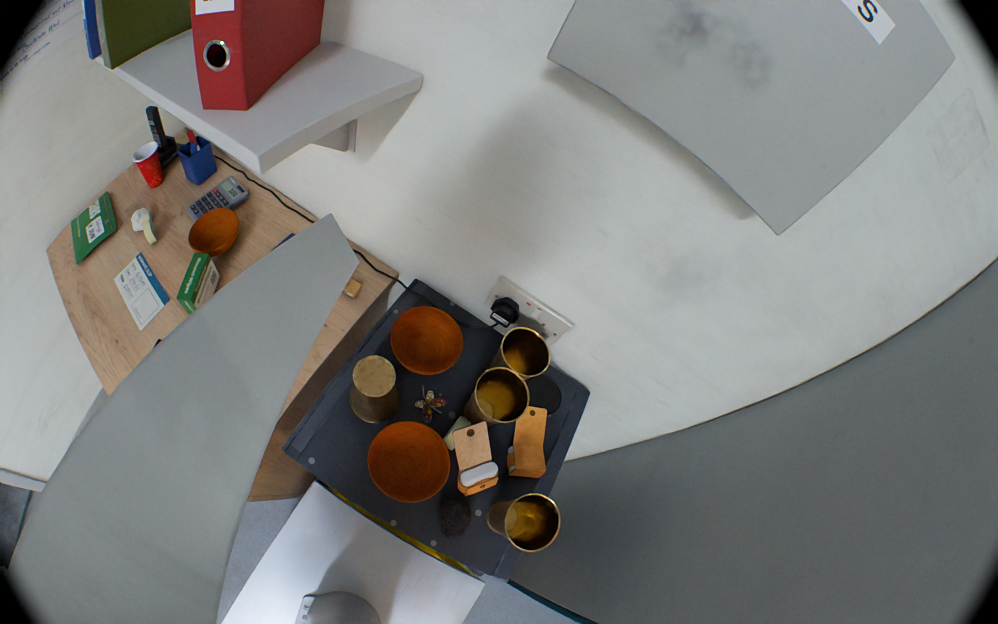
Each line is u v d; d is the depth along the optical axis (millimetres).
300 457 438
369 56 334
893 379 233
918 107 96
